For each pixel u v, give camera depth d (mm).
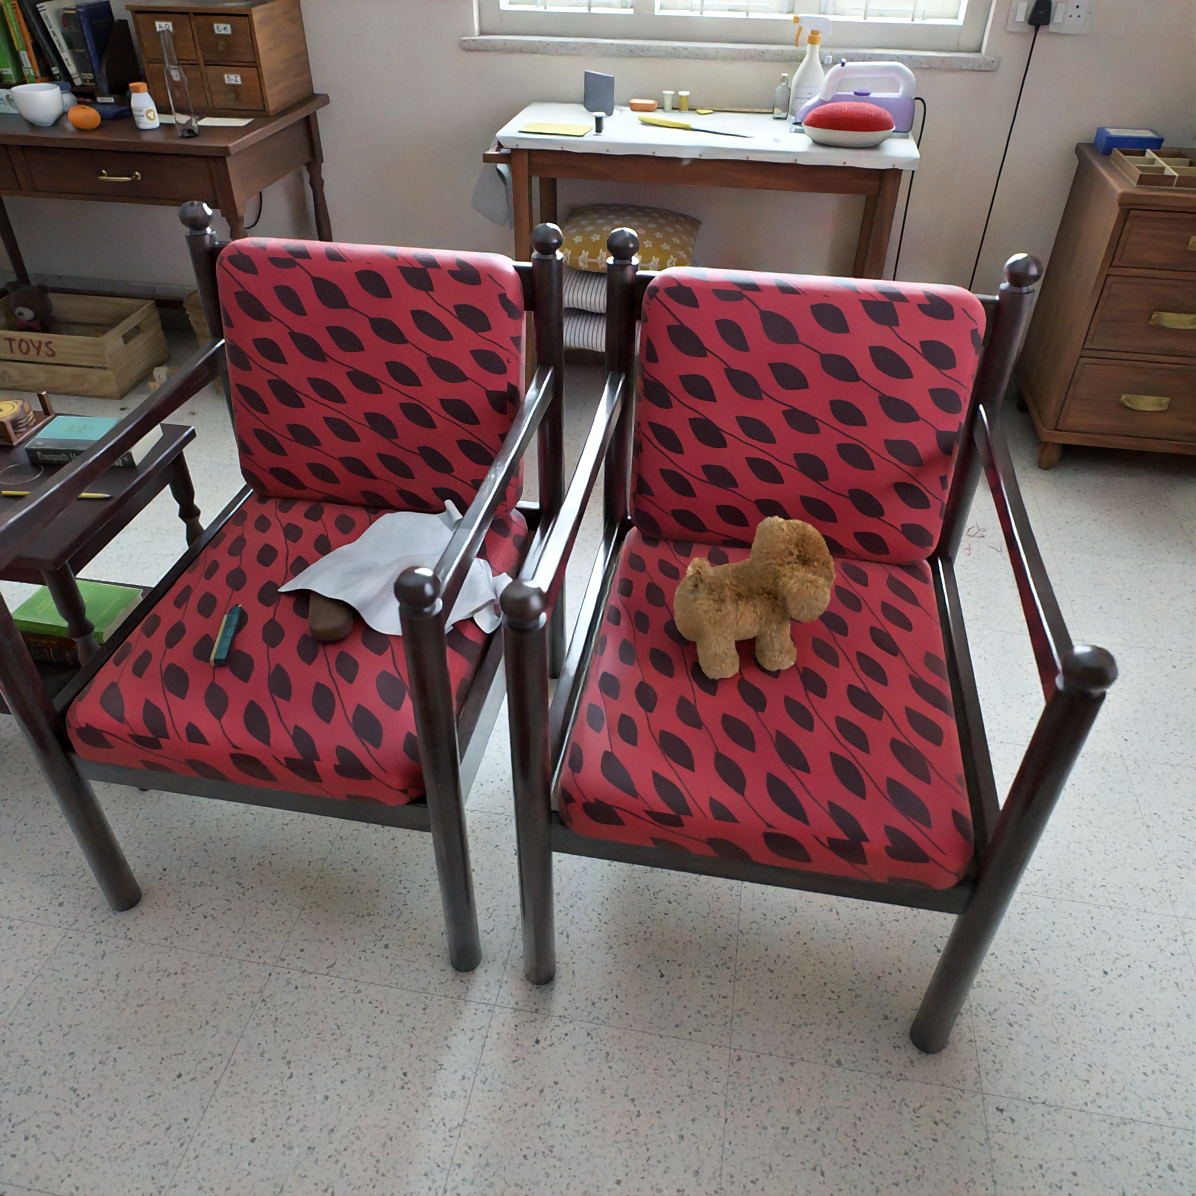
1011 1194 1188
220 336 1578
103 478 1509
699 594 1241
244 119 2442
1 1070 1299
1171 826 1637
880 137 2191
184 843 1595
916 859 1097
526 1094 1279
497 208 2583
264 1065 1307
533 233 1392
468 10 2528
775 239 2740
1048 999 1390
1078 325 2320
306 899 1512
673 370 1402
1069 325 2386
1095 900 1521
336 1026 1351
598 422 1376
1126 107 2396
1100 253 2226
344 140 2788
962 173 2551
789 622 1258
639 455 1480
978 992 1397
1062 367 2402
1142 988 1404
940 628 1420
